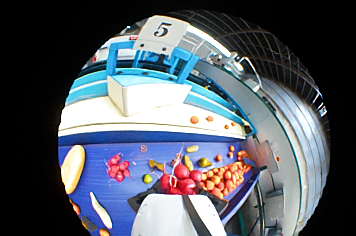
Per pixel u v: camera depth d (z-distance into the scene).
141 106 0.282
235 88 1.077
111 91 0.179
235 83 1.050
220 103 1.029
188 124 0.449
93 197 0.089
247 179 0.740
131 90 0.179
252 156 0.904
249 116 0.968
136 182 0.271
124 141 0.310
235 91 1.091
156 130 0.333
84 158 0.112
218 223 0.052
